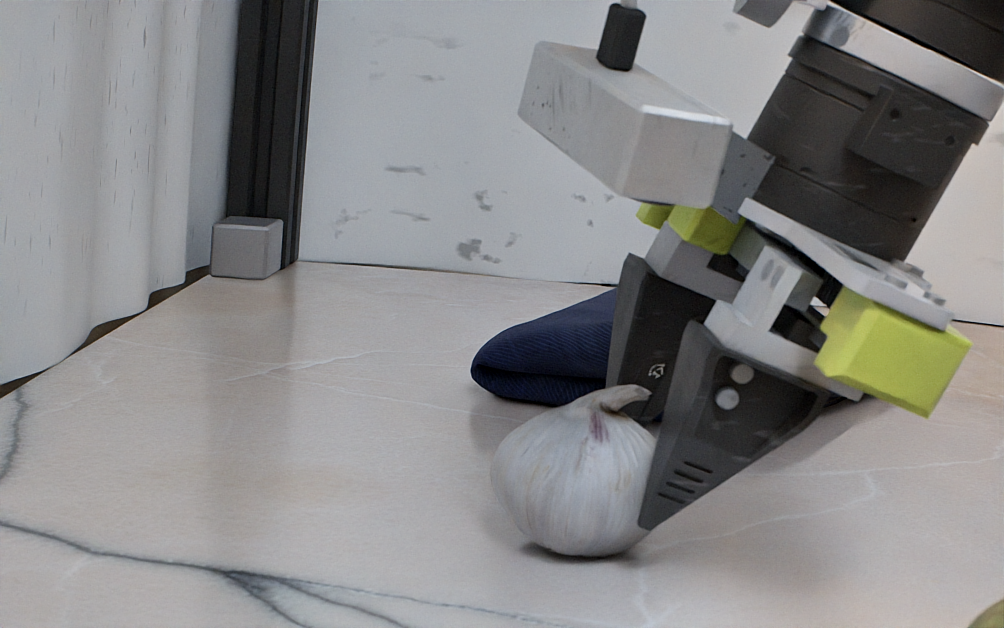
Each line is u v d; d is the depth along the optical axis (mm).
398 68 970
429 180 988
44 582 522
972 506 667
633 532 570
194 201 947
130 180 823
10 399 700
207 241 969
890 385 499
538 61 553
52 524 569
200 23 885
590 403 570
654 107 486
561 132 531
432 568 559
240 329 836
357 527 589
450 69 967
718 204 538
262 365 776
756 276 532
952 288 989
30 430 663
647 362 600
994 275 983
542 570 565
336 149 983
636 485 562
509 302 933
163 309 866
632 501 562
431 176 988
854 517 642
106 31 768
